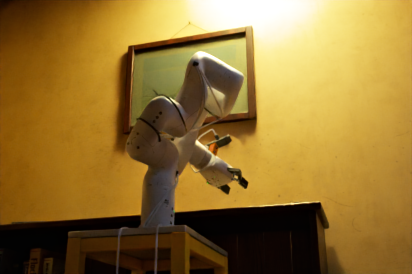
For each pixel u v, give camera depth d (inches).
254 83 89.94
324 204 80.35
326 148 83.31
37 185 96.73
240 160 86.84
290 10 94.03
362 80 85.51
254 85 89.74
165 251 58.73
